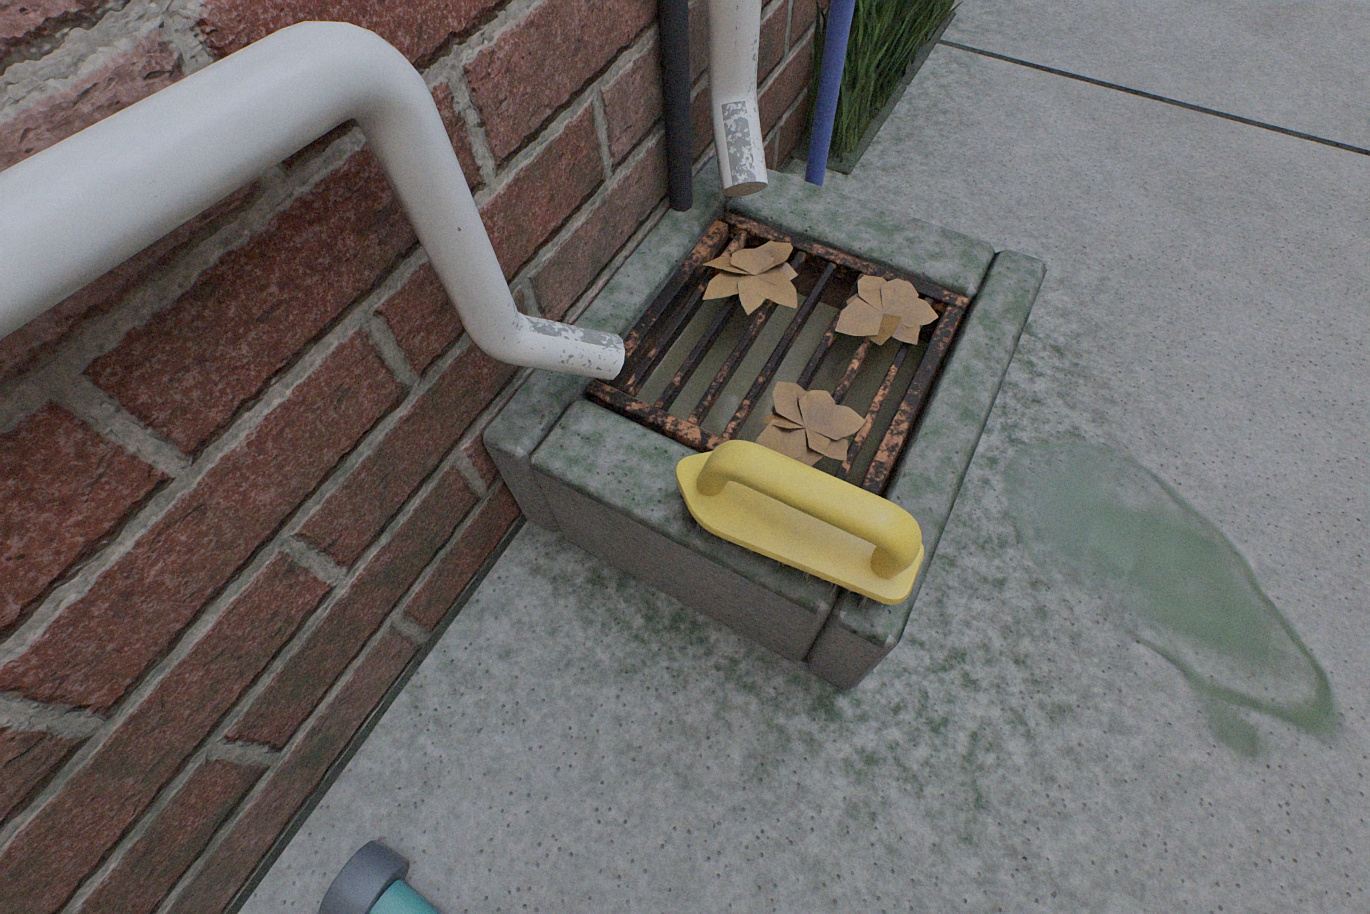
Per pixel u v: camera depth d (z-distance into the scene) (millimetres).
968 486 625
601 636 560
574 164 464
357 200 321
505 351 409
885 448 482
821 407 491
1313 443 642
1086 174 844
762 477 374
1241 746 509
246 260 285
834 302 622
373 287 352
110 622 299
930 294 556
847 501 364
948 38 1005
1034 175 845
